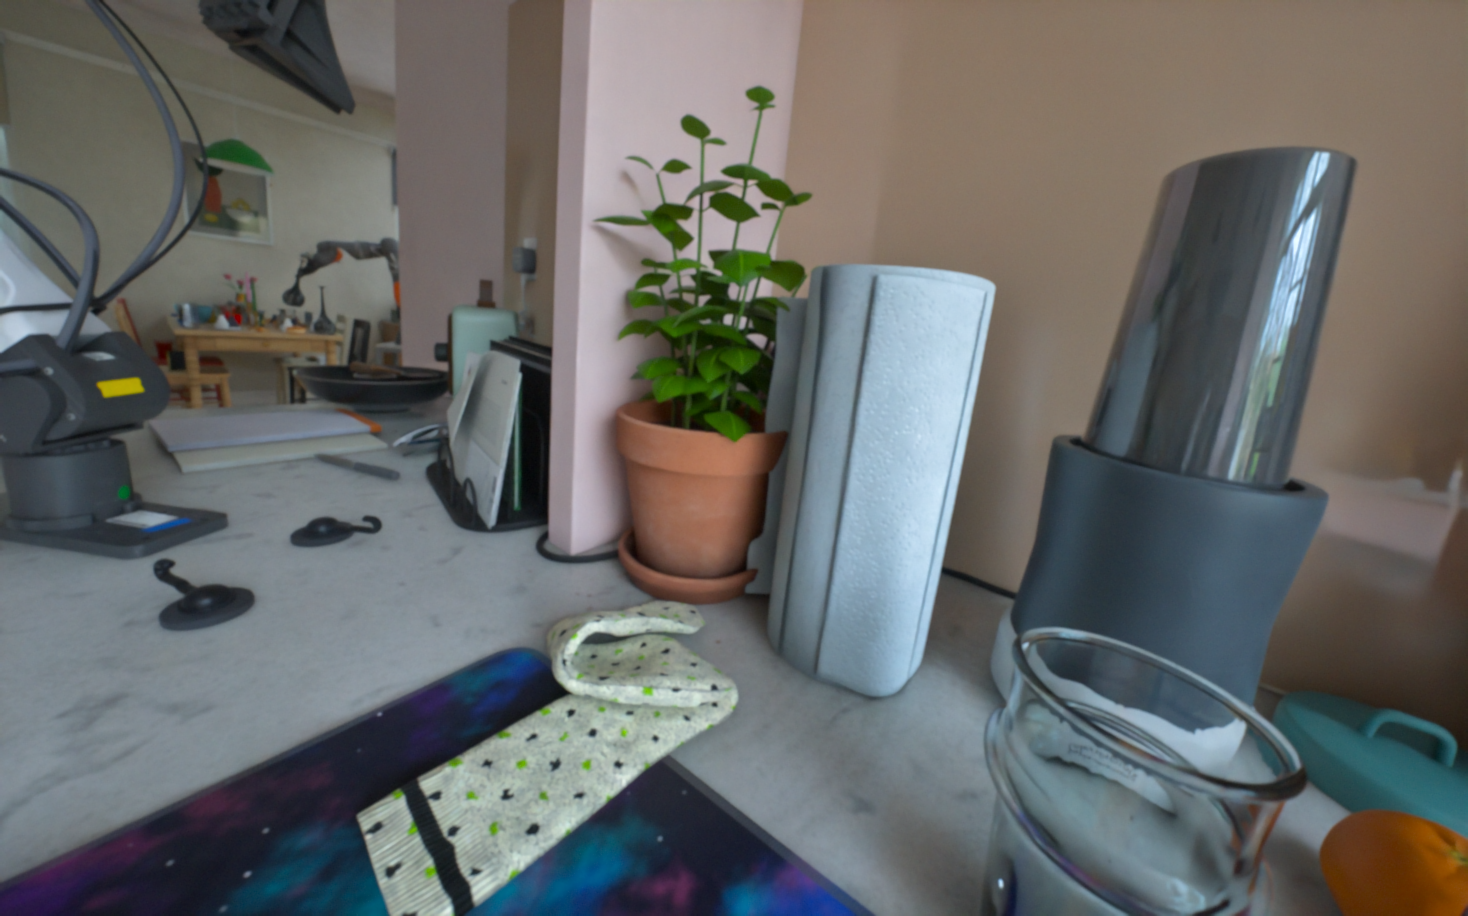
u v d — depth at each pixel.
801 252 0.549
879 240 0.492
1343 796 0.248
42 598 0.289
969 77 0.427
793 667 0.317
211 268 3.696
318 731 0.229
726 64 0.451
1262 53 0.315
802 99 0.530
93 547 0.339
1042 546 0.292
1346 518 0.312
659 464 0.339
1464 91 0.266
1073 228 0.391
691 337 0.384
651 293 0.396
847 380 0.274
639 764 0.222
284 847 0.176
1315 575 0.323
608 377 0.419
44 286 0.345
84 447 0.358
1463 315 0.275
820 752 0.253
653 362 0.373
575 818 0.196
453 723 0.241
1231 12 0.322
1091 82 0.374
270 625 0.296
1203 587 0.224
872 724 0.276
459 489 0.472
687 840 0.199
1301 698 0.299
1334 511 0.315
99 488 0.364
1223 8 0.324
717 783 0.229
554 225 0.679
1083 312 0.392
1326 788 0.255
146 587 0.314
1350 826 0.192
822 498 0.291
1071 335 0.399
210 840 0.175
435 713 0.245
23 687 0.227
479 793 0.199
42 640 0.258
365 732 0.229
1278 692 0.338
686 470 0.336
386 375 0.813
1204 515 0.219
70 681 0.235
